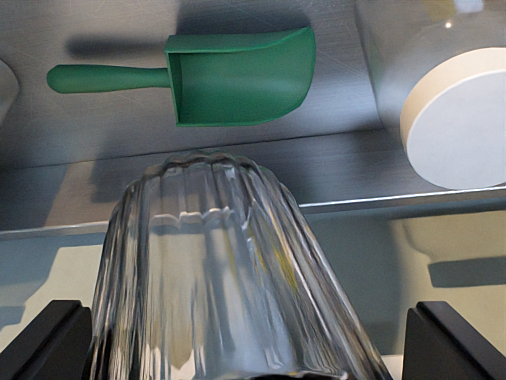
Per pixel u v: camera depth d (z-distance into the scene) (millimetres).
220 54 421
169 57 381
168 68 385
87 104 466
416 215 436
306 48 414
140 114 472
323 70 432
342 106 458
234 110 430
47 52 427
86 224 455
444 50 413
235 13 396
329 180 440
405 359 103
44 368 77
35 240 495
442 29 400
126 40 416
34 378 73
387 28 401
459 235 414
